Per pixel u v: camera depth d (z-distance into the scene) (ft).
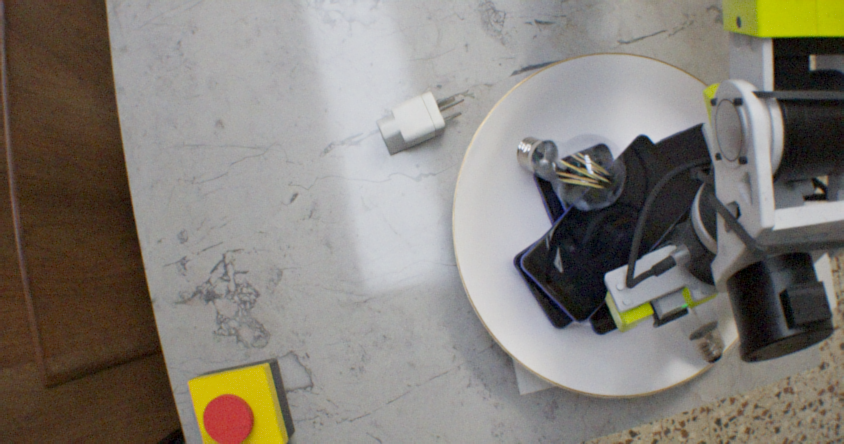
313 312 1.989
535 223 1.961
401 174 2.002
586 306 1.792
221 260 1.995
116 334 2.842
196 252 1.996
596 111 1.944
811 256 1.164
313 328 1.988
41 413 2.076
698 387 1.979
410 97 2.010
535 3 2.019
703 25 2.017
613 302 1.518
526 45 2.015
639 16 2.018
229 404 1.723
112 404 2.644
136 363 2.988
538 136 1.939
